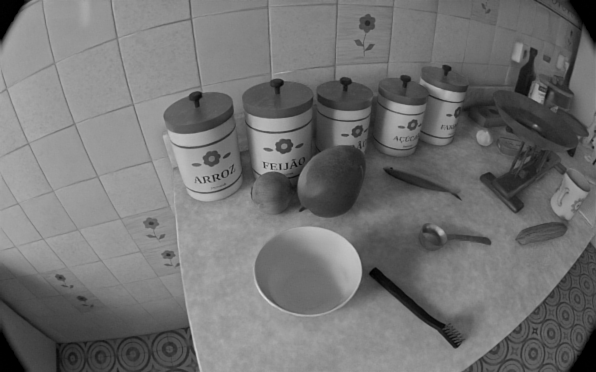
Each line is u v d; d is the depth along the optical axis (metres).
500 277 0.400
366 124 0.576
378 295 0.402
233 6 0.474
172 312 1.061
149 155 0.615
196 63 0.525
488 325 0.339
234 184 0.558
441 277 0.416
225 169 0.521
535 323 1.042
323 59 0.615
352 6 0.546
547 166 0.586
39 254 0.638
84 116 0.489
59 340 0.965
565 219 0.473
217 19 0.481
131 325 1.041
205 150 0.475
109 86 0.478
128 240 0.746
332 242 0.416
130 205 0.677
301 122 0.498
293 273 0.425
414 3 0.575
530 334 1.003
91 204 0.626
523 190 0.561
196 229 0.501
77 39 0.384
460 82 0.593
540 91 0.765
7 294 0.664
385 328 0.361
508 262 0.420
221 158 0.502
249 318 0.379
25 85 0.376
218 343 0.348
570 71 1.006
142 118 0.553
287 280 0.416
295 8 0.516
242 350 0.342
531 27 0.724
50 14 0.320
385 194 0.562
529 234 0.425
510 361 0.927
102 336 1.039
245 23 0.506
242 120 0.622
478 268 0.420
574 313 1.000
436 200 0.546
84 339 1.016
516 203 0.508
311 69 0.622
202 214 0.528
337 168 0.460
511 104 0.498
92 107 0.487
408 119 0.584
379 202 0.546
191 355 1.075
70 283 0.762
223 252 0.465
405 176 0.566
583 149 0.725
